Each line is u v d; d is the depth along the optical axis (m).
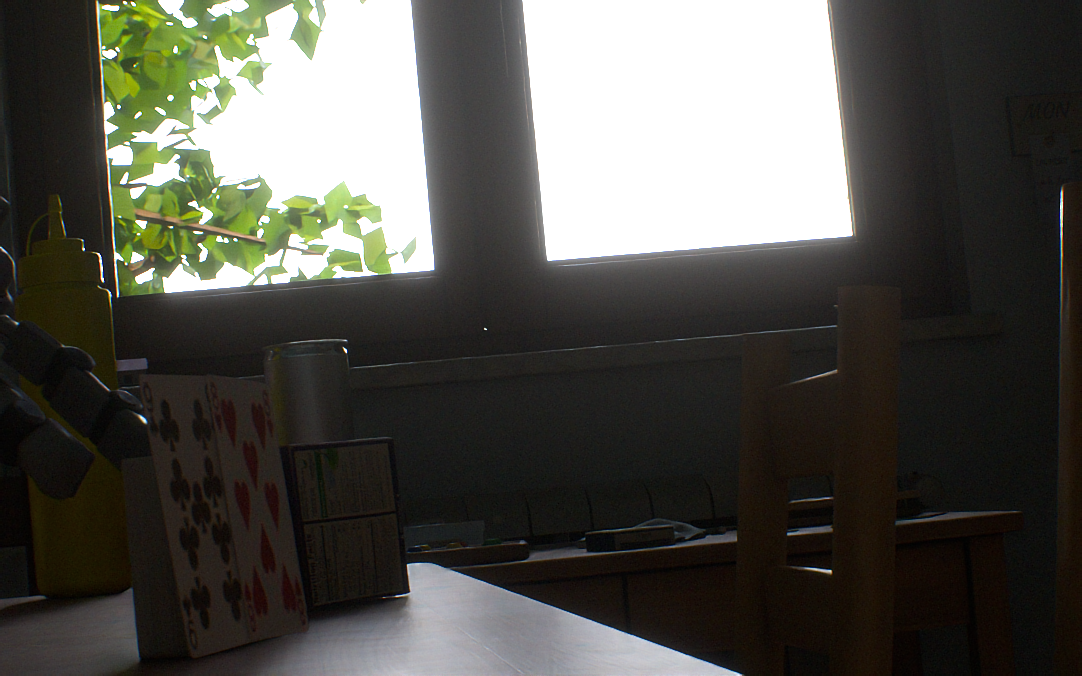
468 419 3.216
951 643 3.260
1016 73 3.332
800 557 2.631
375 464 1.077
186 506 0.742
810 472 1.450
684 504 3.121
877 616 1.205
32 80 3.279
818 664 3.116
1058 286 3.315
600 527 3.103
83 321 1.561
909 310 3.382
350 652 0.690
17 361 0.838
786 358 1.555
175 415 0.749
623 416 3.238
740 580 1.546
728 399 3.254
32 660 0.789
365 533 1.062
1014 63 3.333
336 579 1.037
